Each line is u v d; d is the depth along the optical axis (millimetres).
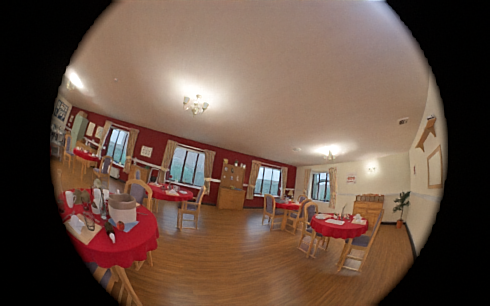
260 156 5124
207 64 985
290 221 3383
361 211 2302
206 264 1018
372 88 692
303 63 818
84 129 1498
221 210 3766
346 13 214
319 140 2393
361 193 2703
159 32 501
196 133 3322
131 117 2501
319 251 1424
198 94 1507
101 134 2222
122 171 2684
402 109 579
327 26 399
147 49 639
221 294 556
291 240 2022
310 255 1339
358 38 343
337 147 2546
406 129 776
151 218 702
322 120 1631
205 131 3045
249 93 1402
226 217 3161
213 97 1565
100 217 252
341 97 1045
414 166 795
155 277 442
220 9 423
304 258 1290
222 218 3009
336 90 981
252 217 3554
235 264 1150
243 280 836
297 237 2159
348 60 586
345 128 1637
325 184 4603
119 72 778
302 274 895
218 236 1921
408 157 1240
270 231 2523
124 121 2910
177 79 1191
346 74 733
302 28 499
